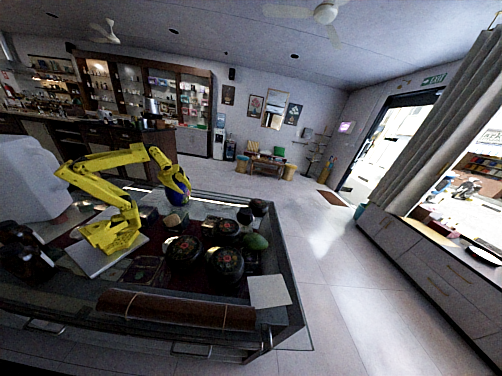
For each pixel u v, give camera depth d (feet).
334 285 3.985
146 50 10.116
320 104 11.767
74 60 10.386
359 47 5.763
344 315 3.296
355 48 5.891
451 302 3.346
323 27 5.115
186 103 12.000
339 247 5.489
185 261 1.012
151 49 10.078
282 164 10.780
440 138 3.809
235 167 12.531
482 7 2.961
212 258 1.052
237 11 5.145
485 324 2.732
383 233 5.524
